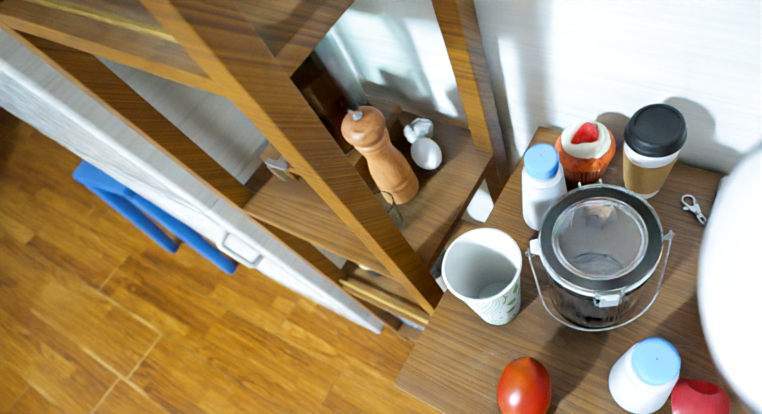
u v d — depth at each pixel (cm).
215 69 27.7
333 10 32.4
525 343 48.0
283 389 143.0
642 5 41.1
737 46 40.3
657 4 40.4
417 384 48.1
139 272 175.4
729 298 10.6
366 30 63.0
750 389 10.5
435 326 50.7
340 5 32.8
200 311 162.0
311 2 31.7
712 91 45.5
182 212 98.5
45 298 178.2
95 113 57.7
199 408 145.3
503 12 49.2
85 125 57.5
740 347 10.3
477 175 65.4
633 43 45.0
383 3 56.7
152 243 180.9
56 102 54.0
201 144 71.3
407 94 72.2
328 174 37.7
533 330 48.5
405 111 73.9
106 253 183.0
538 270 51.5
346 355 144.3
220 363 151.2
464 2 46.3
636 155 45.4
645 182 48.9
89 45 35.4
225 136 74.4
